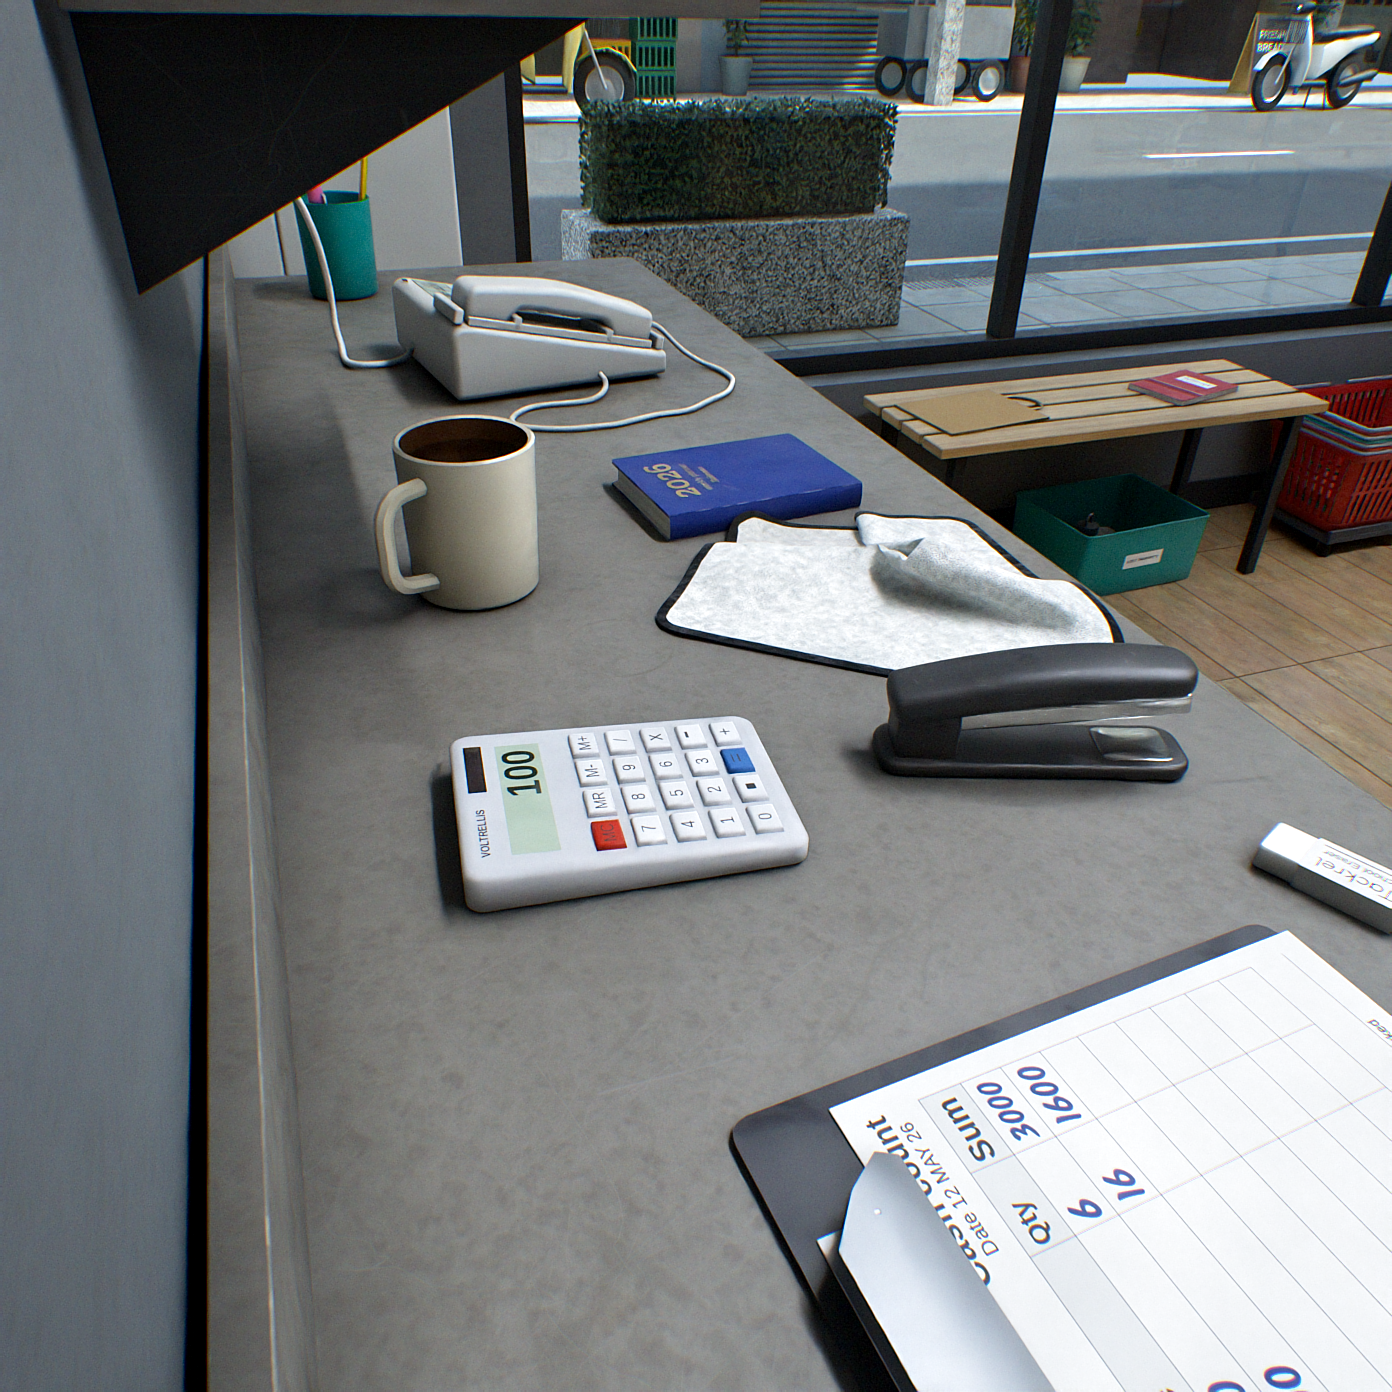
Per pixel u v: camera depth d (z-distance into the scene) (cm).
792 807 48.9
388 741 54.3
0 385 24.3
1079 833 49.7
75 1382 17.7
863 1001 41.3
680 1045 39.4
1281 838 47.9
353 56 44.3
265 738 51.5
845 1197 34.4
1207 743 55.7
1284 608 258.5
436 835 48.6
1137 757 53.0
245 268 142.2
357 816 49.5
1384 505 279.3
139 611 36.7
